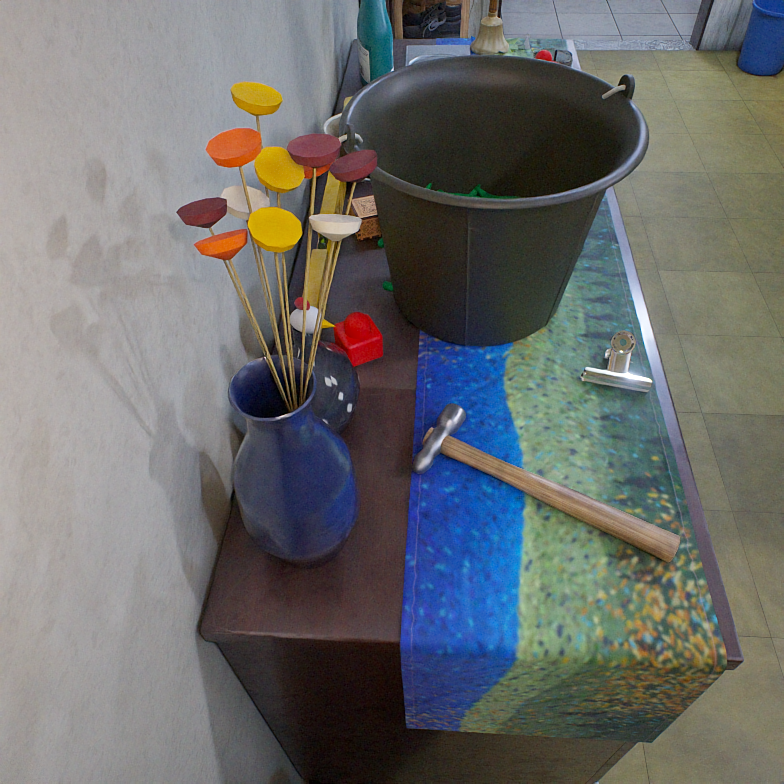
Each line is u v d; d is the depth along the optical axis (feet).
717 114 9.220
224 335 2.096
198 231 1.840
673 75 10.043
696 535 2.076
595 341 2.643
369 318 2.576
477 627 1.889
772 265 7.034
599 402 2.436
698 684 1.921
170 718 1.756
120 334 1.406
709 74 10.043
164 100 1.587
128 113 1.409
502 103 2.663
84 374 1.267
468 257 2.214
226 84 2.034
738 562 4.818
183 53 1.693
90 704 1.332
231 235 1.140
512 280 2.308
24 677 1.110
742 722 4.117
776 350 6.213
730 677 4.294
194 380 1.848
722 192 7.954
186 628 1.850
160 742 1.694
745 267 7.021
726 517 5.063
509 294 2.369
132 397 1.472
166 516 1.684
